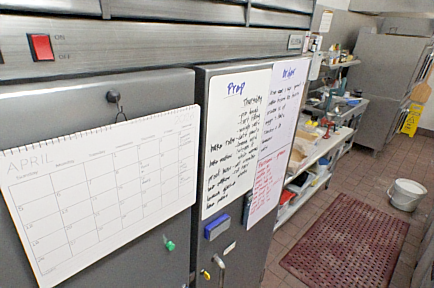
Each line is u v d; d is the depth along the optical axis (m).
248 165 0.937
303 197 2.579
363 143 4.065
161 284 0.805
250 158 0.929
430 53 3.622
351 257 2.234
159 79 0.521
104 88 0.443
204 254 0.944
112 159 0.477
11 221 0.411
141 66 0.527
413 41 3.283
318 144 2.377
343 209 2.830
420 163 4.005
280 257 2.196
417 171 3.762
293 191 2.324
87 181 0.455
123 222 0.554
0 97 0.344
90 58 0.448
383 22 5.041
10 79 0.394
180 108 0.558
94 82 0.433
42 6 0.368
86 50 0.439
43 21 0.381
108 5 0.429
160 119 0.528
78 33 0.420
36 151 0.376
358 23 4.048
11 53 0.368
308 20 0.967
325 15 3.088
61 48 0.411
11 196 0.374
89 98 0.431
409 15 4.072
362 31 3.799
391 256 2.278
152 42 0.526
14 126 0.367
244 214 1.044
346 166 3.733
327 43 3.438
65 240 0.465
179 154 0.609
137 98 0.500
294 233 2.460
